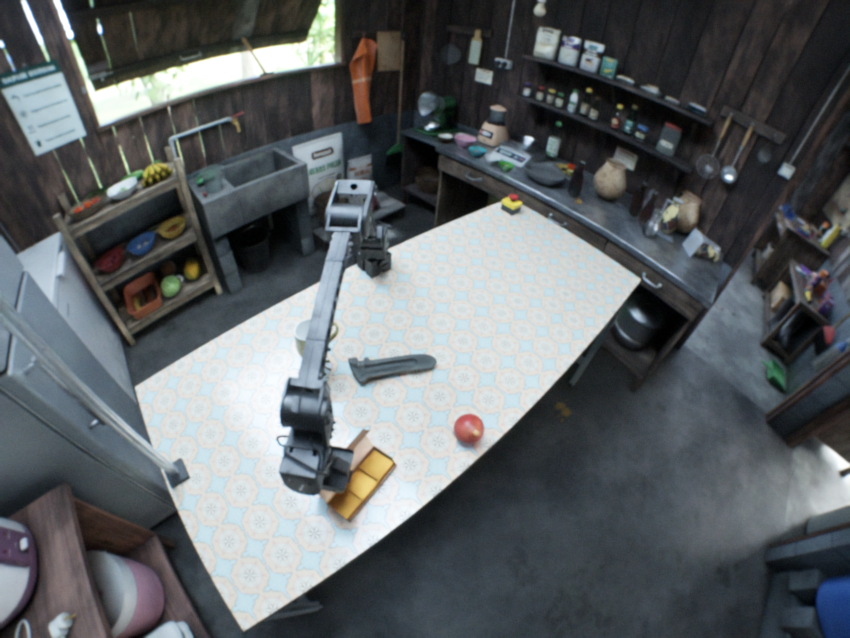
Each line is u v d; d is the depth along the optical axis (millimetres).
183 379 872
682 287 1350
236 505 668
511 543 1322
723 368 2036
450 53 2275
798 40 806
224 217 1824
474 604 1137
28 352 603
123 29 1183
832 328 1564
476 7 1876
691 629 964
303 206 2242
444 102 2368
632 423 1737
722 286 1687
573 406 1810
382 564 1243
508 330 1076
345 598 1127
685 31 1135
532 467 1573
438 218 2481
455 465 786
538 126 2160
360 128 2653
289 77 1948
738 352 2157
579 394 1863
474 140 2066
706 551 1203
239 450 760
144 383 843
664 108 1463
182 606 881
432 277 1216
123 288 1936
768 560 1094
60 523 577
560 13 1540
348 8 1833
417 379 941
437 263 1269
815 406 1388
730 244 1542
